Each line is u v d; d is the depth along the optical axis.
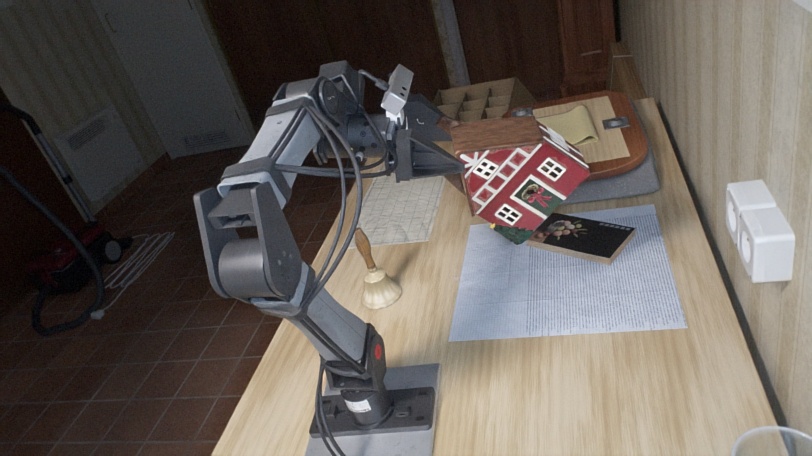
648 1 1.660
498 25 3.713
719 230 1.065
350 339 0.792
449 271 1.193
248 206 0.628
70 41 3.914
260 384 1.056
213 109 4.402
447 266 1.209
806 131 0.594
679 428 0.775
